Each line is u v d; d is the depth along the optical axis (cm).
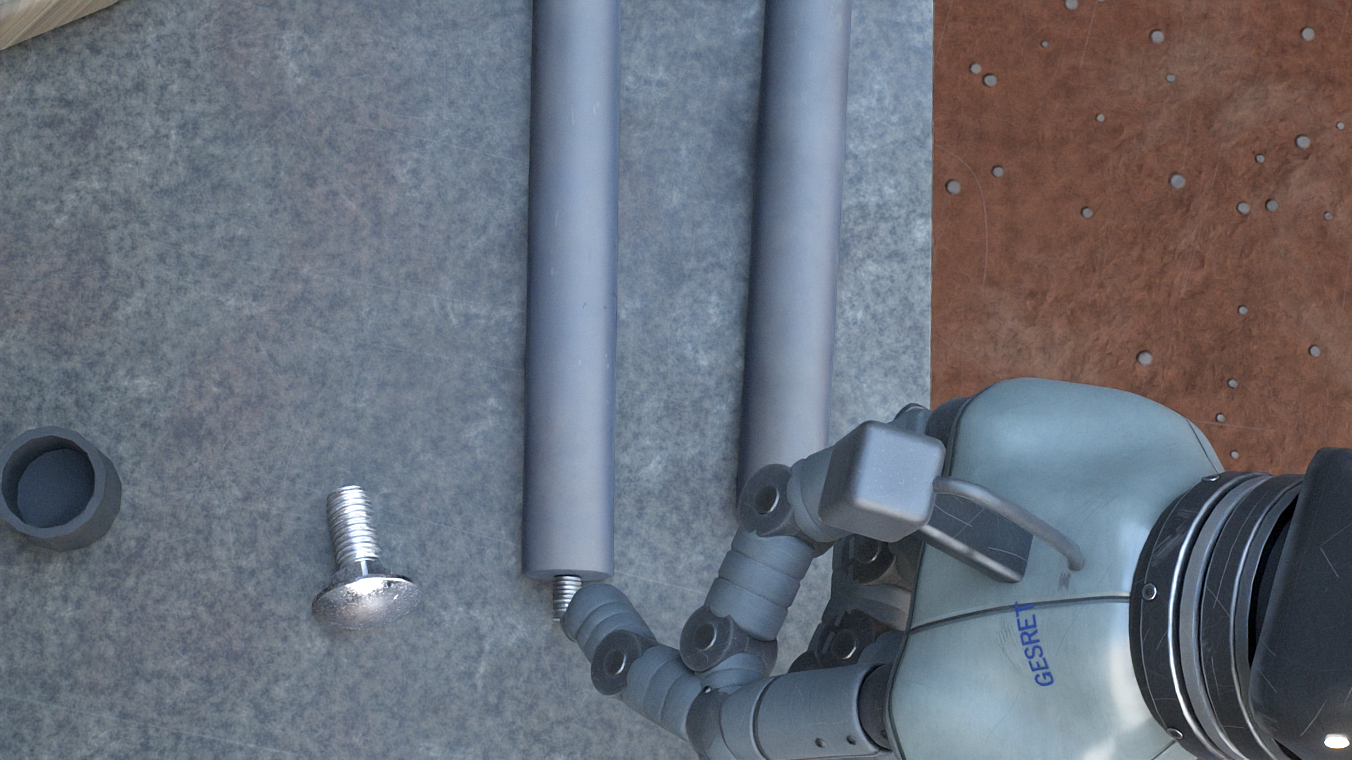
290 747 80.4
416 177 83.9
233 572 81.4
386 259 83.4
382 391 82.5
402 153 84.0
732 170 84.1
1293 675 54.7
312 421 82.3
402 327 82.9
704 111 84.4
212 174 83.8
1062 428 61.9
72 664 80.8
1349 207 171.9
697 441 82.4
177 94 84.3
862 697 62.6
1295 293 170.8
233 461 82.1
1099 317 170.3
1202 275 170.9
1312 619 55.0
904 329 83.2
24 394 82.4
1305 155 172.6
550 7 82.5
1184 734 58.6
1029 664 59.8
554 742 80.5
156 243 83.4
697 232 83.7
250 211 83.6
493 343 82.9
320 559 81.5
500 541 81.7
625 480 82.1
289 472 82.0
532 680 80.9
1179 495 60.1
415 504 81.9
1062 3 174.3
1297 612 55.3
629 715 80.7
